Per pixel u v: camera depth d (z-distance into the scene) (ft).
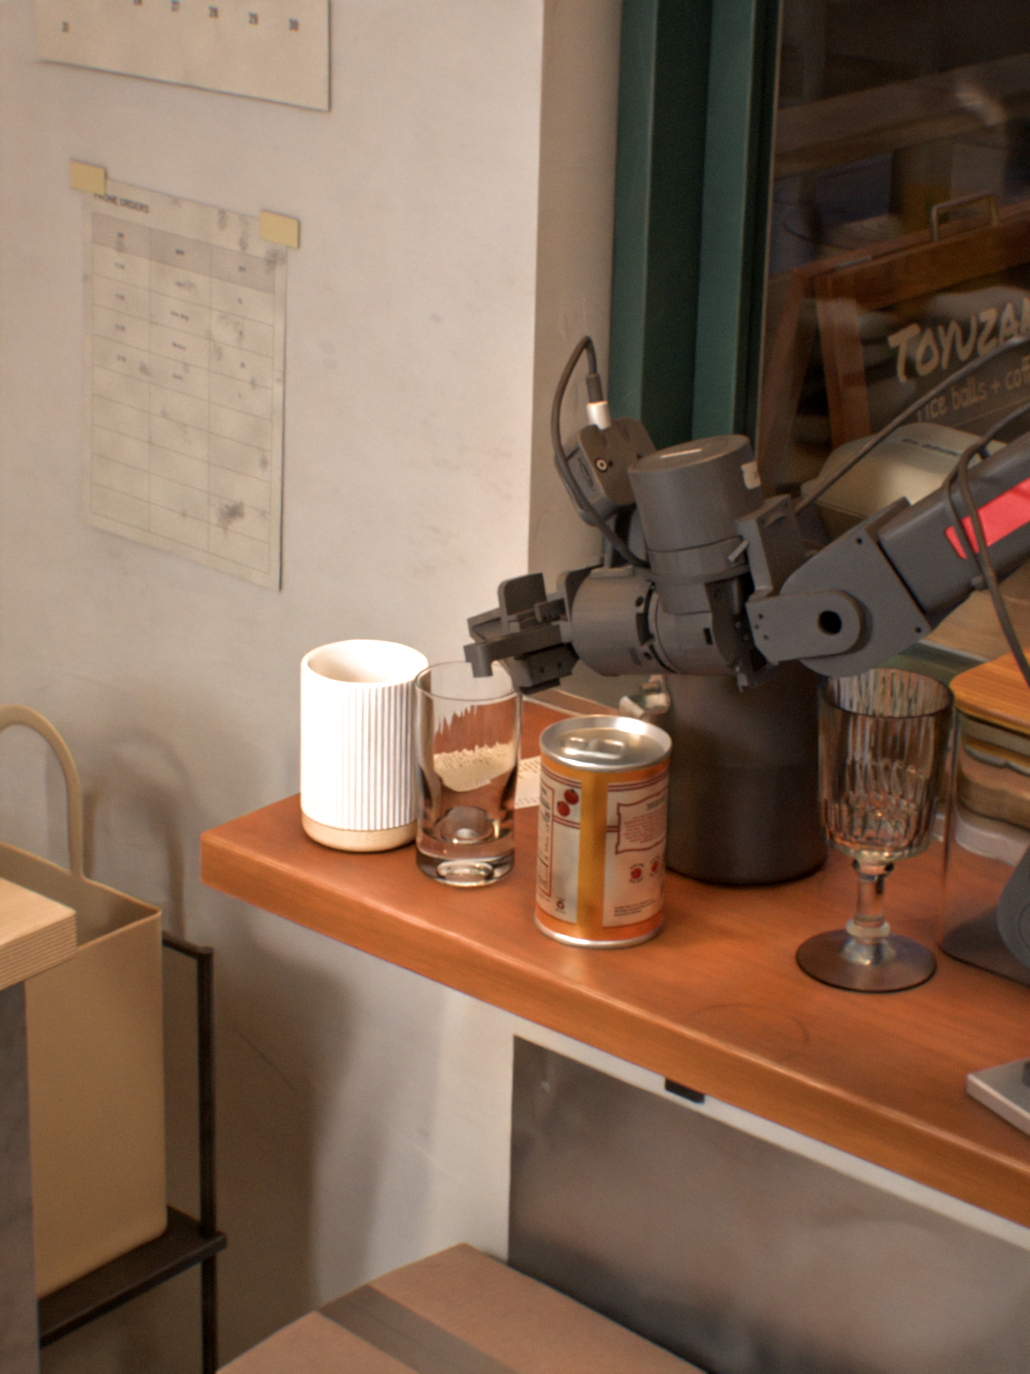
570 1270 7.296
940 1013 5.573
